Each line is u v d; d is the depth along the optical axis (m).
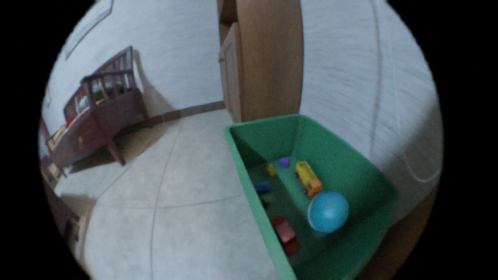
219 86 0.990
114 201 0.290
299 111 0.499
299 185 0.370
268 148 0.438
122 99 0.506
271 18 0.238
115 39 0.336
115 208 0.263
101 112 0.318
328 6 0.116
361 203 0.179
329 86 0.294
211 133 0.731
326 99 0.326
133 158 0.559
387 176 0.131
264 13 0.223
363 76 0.160
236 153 0.247
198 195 0.374
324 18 0.165
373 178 0.153
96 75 0.216
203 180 0.430
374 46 0.082
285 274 0.066
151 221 0.268
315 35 0.244
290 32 0.276
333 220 0.169
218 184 0.413
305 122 0.395
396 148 0.106
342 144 0.252
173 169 0.482
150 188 0.386
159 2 0.313
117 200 0.299
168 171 0.472
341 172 0.260
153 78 0.757
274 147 0.445
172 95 0.908
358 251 0.061
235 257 0.205
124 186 0.373
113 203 0.279
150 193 0.365
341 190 0.257
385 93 0.112
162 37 0.569
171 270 0.149
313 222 0.207
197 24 0.598
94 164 0.493
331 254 0.121
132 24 0.342
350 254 0.071
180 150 0.602
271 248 0.097
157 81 0.787
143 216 0.276
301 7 0.206
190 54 0.751
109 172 0.439
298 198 0.329
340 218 0.163
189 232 0.260
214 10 0.545
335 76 0.255
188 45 0.697
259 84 0.380
